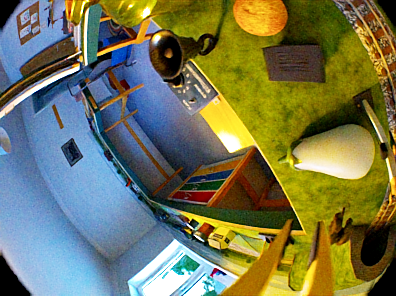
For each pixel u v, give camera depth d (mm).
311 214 287
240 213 715
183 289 999
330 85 143
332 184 211
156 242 1945
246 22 146
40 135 1818
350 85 117
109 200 2343
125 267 1598
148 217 2610
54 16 977
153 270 1460
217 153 1871
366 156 92
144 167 2870
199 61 271
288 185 298
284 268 576
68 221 1636
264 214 588
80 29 563
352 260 112
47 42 1355
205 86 334
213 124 465
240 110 281
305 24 116
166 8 149
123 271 1502
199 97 366
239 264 843
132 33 1048
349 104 132
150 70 1763
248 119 280
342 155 122
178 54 196
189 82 357
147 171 2877
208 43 217
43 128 1884
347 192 187
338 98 142
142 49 1611
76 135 2303
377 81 74
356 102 119
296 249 421
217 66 254
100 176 2384
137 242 2285
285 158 233
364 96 104
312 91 169
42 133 1855
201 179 1706
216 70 261
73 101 2379
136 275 1320
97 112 1605
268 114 245
